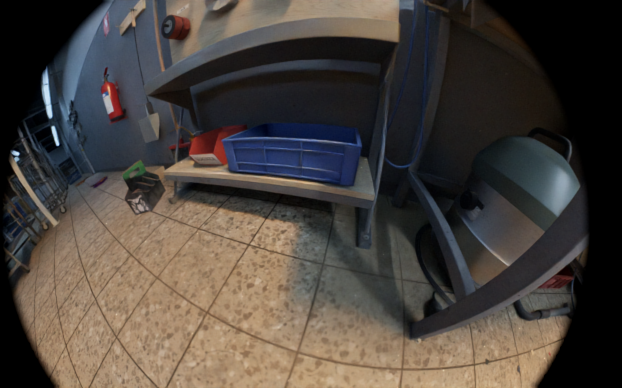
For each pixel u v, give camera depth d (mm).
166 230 555
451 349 210
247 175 468
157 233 541
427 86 310
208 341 276
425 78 270
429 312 291
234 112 655
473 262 254
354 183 419
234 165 459
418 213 606
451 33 158
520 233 136
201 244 502
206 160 534
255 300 365
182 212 645
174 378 192
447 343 225
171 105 650
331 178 401
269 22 282
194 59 268
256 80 523
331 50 273
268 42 225
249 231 548
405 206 646
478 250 240
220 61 296
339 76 440
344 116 546
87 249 436
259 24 290
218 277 410
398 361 229
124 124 877
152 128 746
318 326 315
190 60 270
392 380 199
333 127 538
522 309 168
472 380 127
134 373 165
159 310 312
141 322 273
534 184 94
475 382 119
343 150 340
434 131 441
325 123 591
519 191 126
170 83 351
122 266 400
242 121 682
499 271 191
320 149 357
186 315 317
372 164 574
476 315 124
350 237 518
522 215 128
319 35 195
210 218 606
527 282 59
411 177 485
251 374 231
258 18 272
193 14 242
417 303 325
